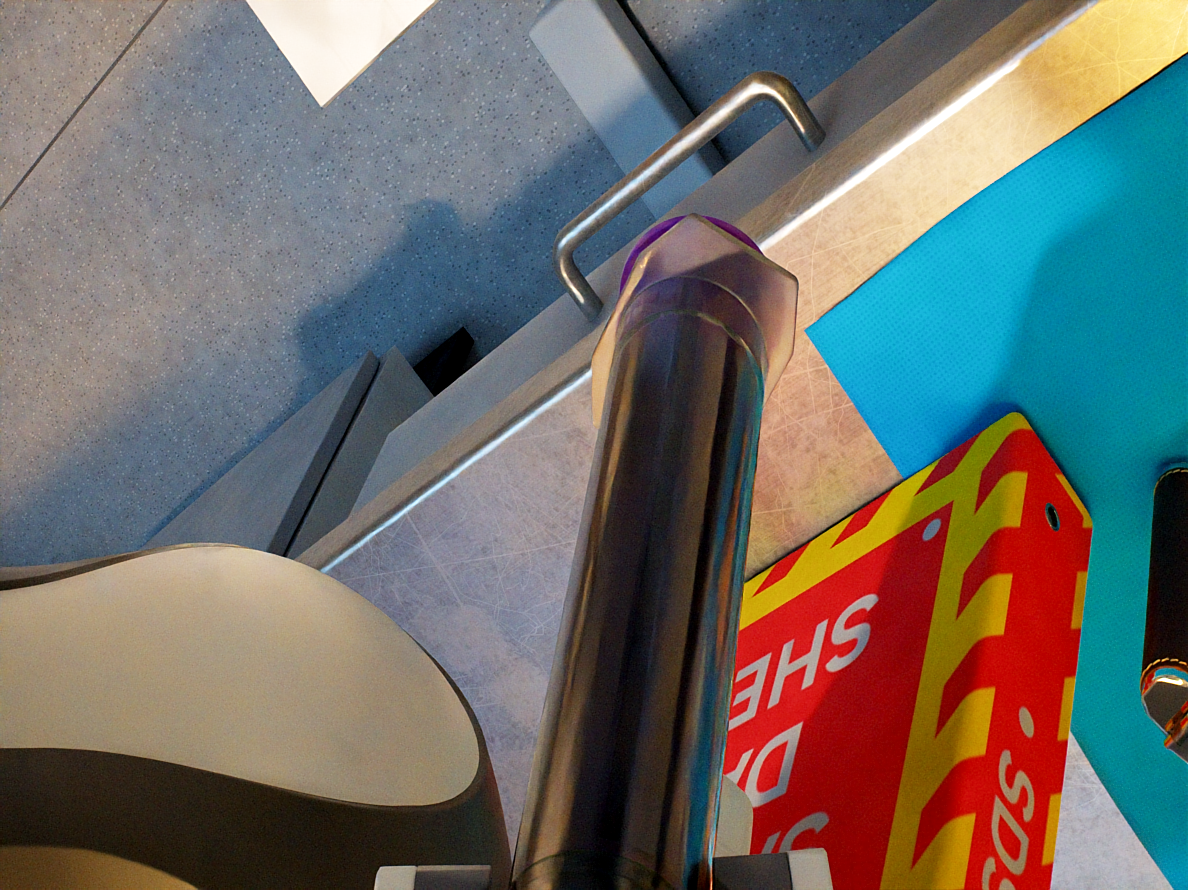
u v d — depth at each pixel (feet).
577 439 2.362
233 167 6.307
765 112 5.473
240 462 6.465
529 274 6.120
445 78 5.802
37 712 0.782
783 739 2.043
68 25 6.210
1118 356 2.014
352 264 6.363
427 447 2.910
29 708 0.781
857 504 2.261
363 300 6.437
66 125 6.465
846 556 2.195
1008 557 1.942
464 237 6.128
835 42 5.265
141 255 6.692
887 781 1.821
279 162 6.224
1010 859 1.746
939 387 2.117
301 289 6.510
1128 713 2.292
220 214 6.447
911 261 2.038
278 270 6.498
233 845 0.805
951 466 2.121
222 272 6.597
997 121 1.912
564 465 2.394
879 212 2.024
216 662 0.864
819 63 5.320
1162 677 1.845
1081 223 1.941
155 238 6.620
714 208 2.546
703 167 5.462
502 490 2.458
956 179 1.967
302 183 6.240
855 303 2.093
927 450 2.175
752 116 5.496
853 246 2.060
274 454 6.098
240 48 6.013
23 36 6.307
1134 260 1.941
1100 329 2.004
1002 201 1.960
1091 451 2.095
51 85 6.388
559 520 2.452
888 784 1.816
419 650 0.998
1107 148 1.880
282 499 5.592
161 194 6.492
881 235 2.039
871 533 2.180
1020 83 1.879
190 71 6.139
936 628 1.926
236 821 0.811
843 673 2.027
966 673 1.826
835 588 2.167
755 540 2.351
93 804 0.765
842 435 2.211
